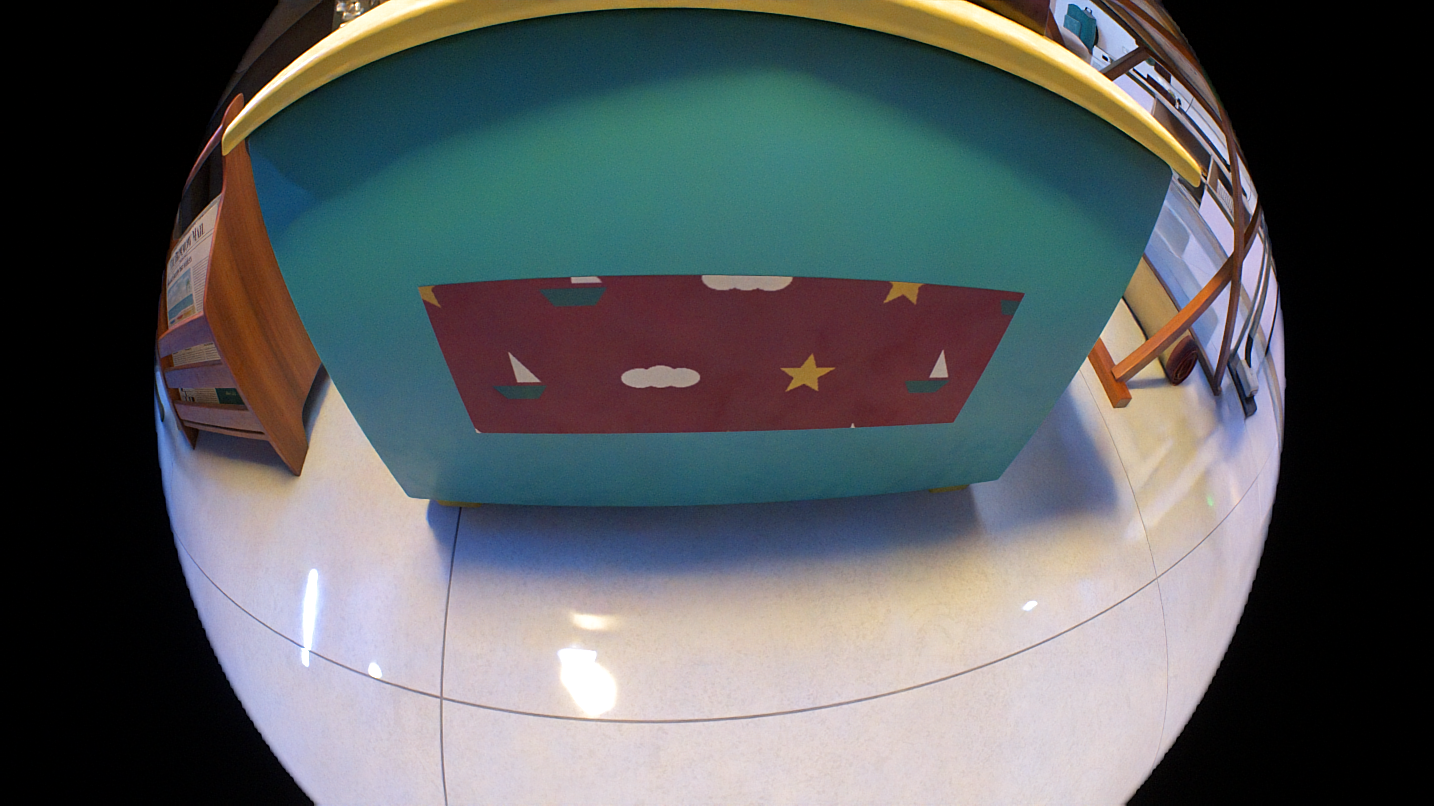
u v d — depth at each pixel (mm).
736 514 448
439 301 232
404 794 233
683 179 201
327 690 272
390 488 423
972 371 308
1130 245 230
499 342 257
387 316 234
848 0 129
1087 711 306
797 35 158
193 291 254
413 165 176
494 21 124
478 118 168
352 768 226
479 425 308
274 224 171
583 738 312
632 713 331
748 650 371
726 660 365
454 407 294
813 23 155
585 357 272
